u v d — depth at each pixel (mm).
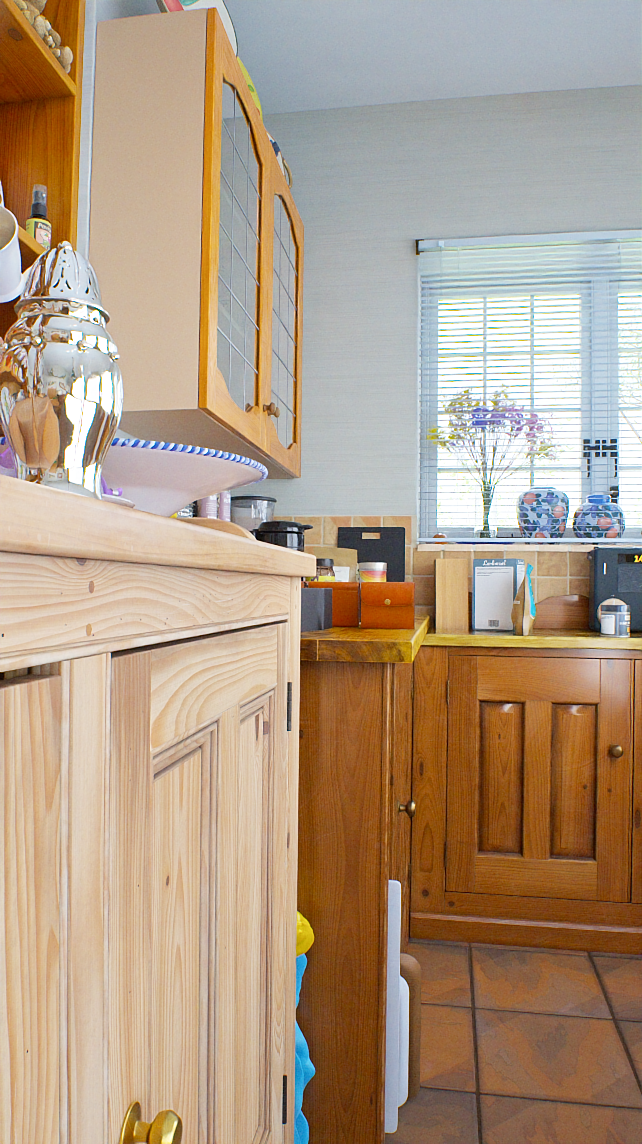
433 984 1846
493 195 2561
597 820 2038
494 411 2681
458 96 2581
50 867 443
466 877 2091
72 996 467
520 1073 1496
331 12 2198
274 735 1034
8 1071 398
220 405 1663
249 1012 949
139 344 1603
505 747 2083
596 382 2724
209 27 1591
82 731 481
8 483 362
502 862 2076
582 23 2218
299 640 1193
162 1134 537
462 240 2532
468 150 2578
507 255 2517
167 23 1609
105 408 498
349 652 1260
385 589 1585
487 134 2568
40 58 1163
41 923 433
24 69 1188
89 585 490
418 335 2602
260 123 1981
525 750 2073
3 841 395
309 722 1297
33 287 494
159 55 1610
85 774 485
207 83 1589
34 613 424
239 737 851
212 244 1591
